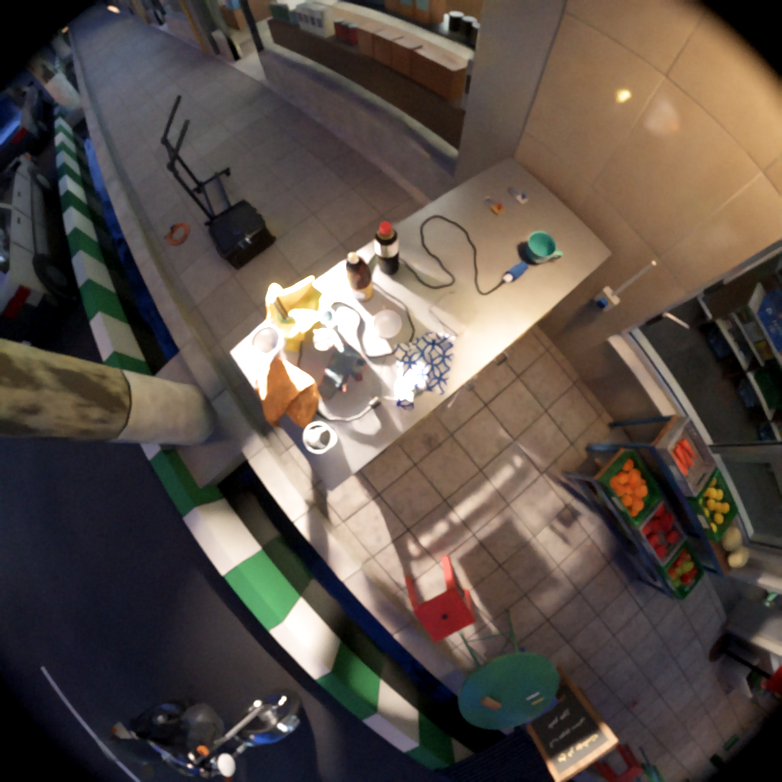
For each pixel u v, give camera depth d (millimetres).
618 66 616
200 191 2515
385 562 2082
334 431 1138
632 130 774
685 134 620
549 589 2015
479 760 1659
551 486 2122
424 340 1138
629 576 1996
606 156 948
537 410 2195
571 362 2201
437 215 1237
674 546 1584
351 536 2111
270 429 2224
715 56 340
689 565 1469
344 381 1157
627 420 1941
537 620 1983
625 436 2036
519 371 2236
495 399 2213
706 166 635
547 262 1208
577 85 796
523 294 1191
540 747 1361
